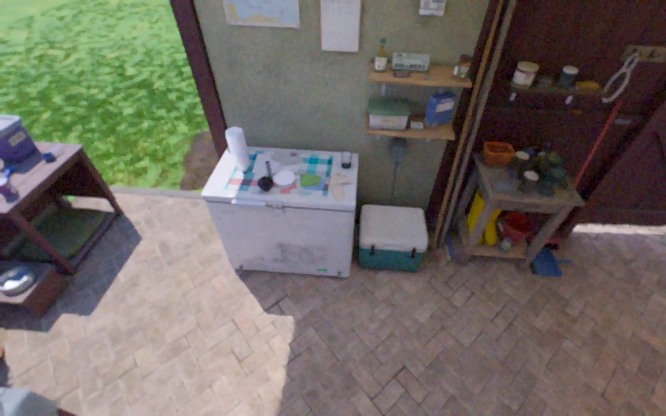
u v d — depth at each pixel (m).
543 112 2.100
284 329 2.199
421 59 1.759
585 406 1.909
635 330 2.254
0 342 2.094
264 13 1.761
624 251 2.755
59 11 7.413
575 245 2.791
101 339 2.123
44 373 1.968
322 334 2.181
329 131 2.269
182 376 1.977
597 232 2.907
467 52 1.830
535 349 2.142
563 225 2.797
